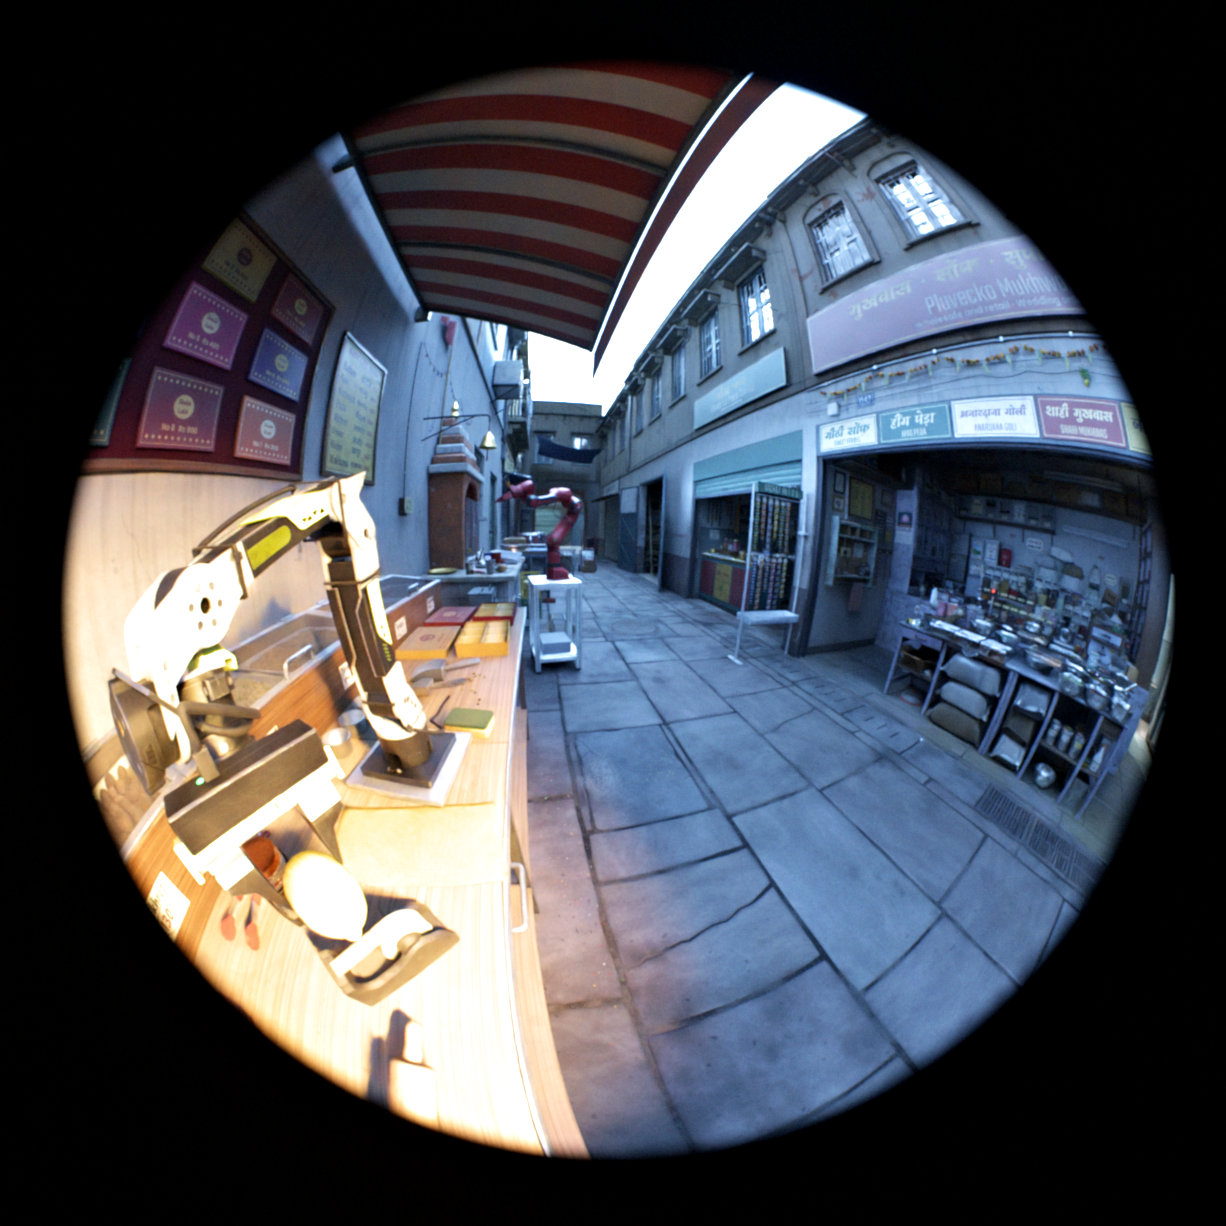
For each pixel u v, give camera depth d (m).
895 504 3.071
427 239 0.565
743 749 1.724
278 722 0.342
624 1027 0.366
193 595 0.082
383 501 1.327
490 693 0.762
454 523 2.100
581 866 0.986
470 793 0.437
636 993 0.487
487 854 0.328
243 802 0.071
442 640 1.015
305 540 0.260
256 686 0.379
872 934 0.497
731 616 4.714
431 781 0.413
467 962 0.175
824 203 1.030
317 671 0.490
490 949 0.199
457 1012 0.111
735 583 4.651
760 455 3.477
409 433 1.514
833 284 1.640
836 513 2.842
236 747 0.106
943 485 3.332
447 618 1.264
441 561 2.142
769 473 3.430
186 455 0.193
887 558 3.228
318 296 0.387
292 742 0.116
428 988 0.128
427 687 0.703
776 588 2.974
